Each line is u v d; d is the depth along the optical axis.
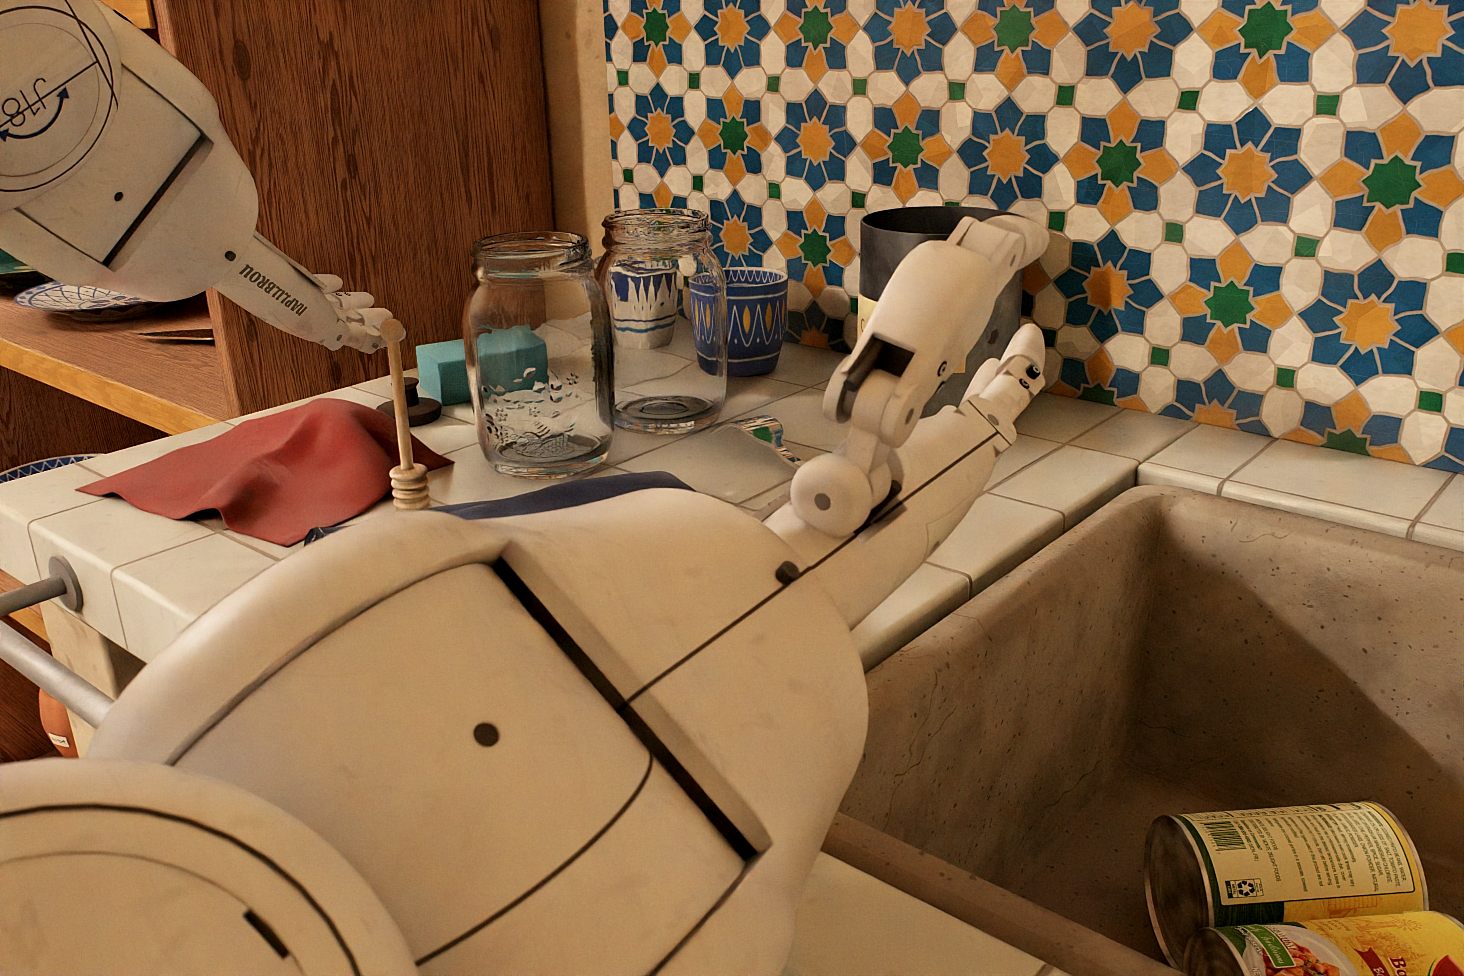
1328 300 0.736
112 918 0.135
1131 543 0.682
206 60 0.884
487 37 1.061
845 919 0.388
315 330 0.642
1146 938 0.620
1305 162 0.721
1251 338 0.772
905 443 0.298
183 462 0.779
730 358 0.920
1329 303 0.736
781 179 0.968
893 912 0.390
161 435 1.833
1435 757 0.650
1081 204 0.817
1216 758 0.733
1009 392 0.351
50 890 0.134
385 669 0.181
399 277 1.048
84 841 0.138
